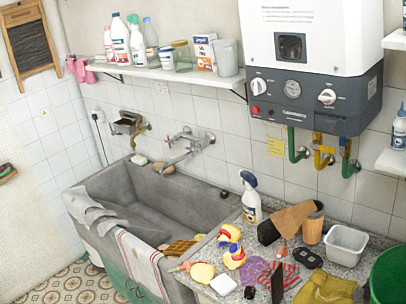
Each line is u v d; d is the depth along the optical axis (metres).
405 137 0.883
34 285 2.388
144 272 1.454
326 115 0.931
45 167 2.297
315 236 1.240
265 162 1.436
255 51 0.945
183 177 1.855
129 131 1.931
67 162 2.416
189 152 1.631
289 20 0.828
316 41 0.804
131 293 1.983
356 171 1.136
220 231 1.356
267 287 1.123
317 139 1.082
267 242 1.306
